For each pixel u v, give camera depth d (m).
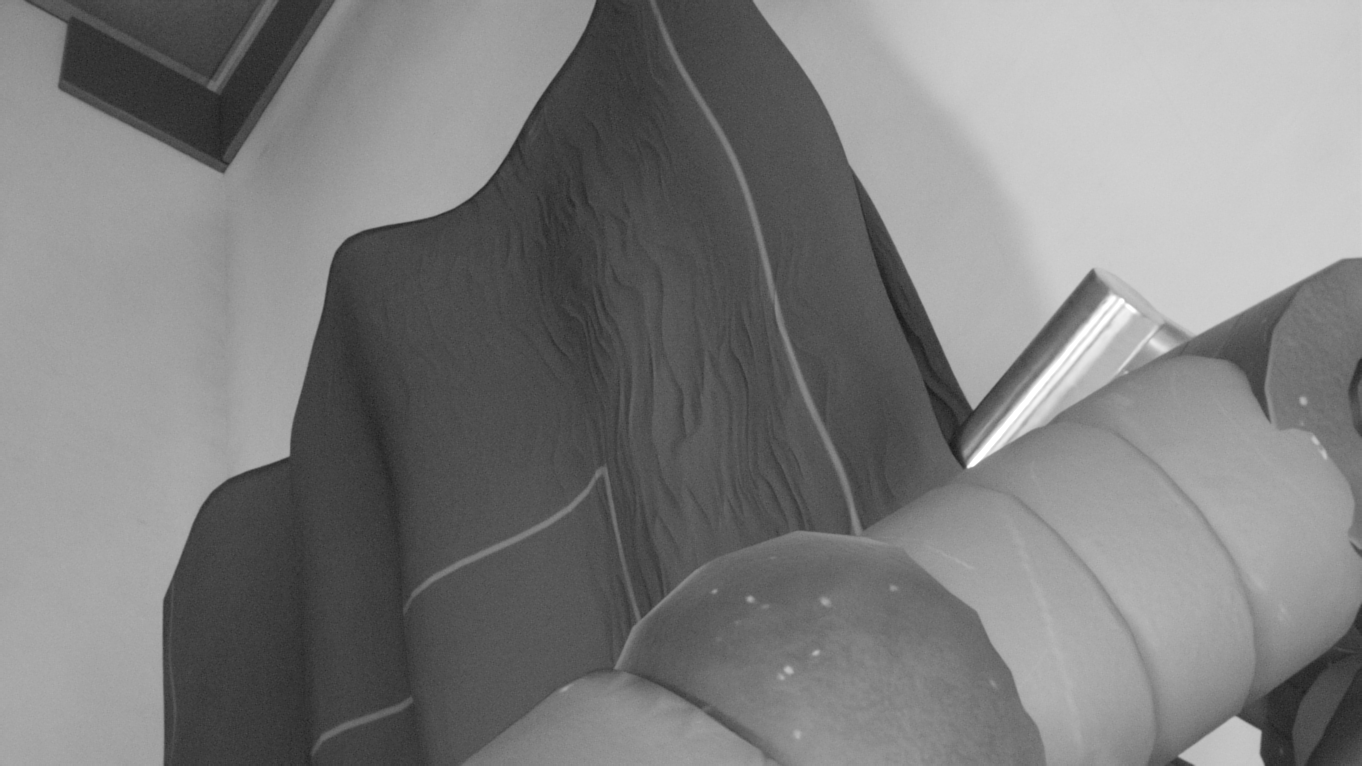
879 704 0.094
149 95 1.521
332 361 0.778
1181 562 0.102
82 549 1.046
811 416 0.497
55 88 1.454
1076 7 0.653
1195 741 0.106
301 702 0.693
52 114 1.418
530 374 0.662
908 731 0.095
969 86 0.686
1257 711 0.172
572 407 0.629
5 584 0.987
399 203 1.138
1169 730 0.103
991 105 0.670
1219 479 0.104
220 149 1.521
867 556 0.100
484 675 0.561
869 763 0.094
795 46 0.809
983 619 0.099
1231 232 0.543
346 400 0.756
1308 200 0.524
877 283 0.503
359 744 0.619
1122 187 0.591
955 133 0.681
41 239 1.272
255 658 0.736
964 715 0.096
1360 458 0.107
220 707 0.729
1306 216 0.522
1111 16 0.634
